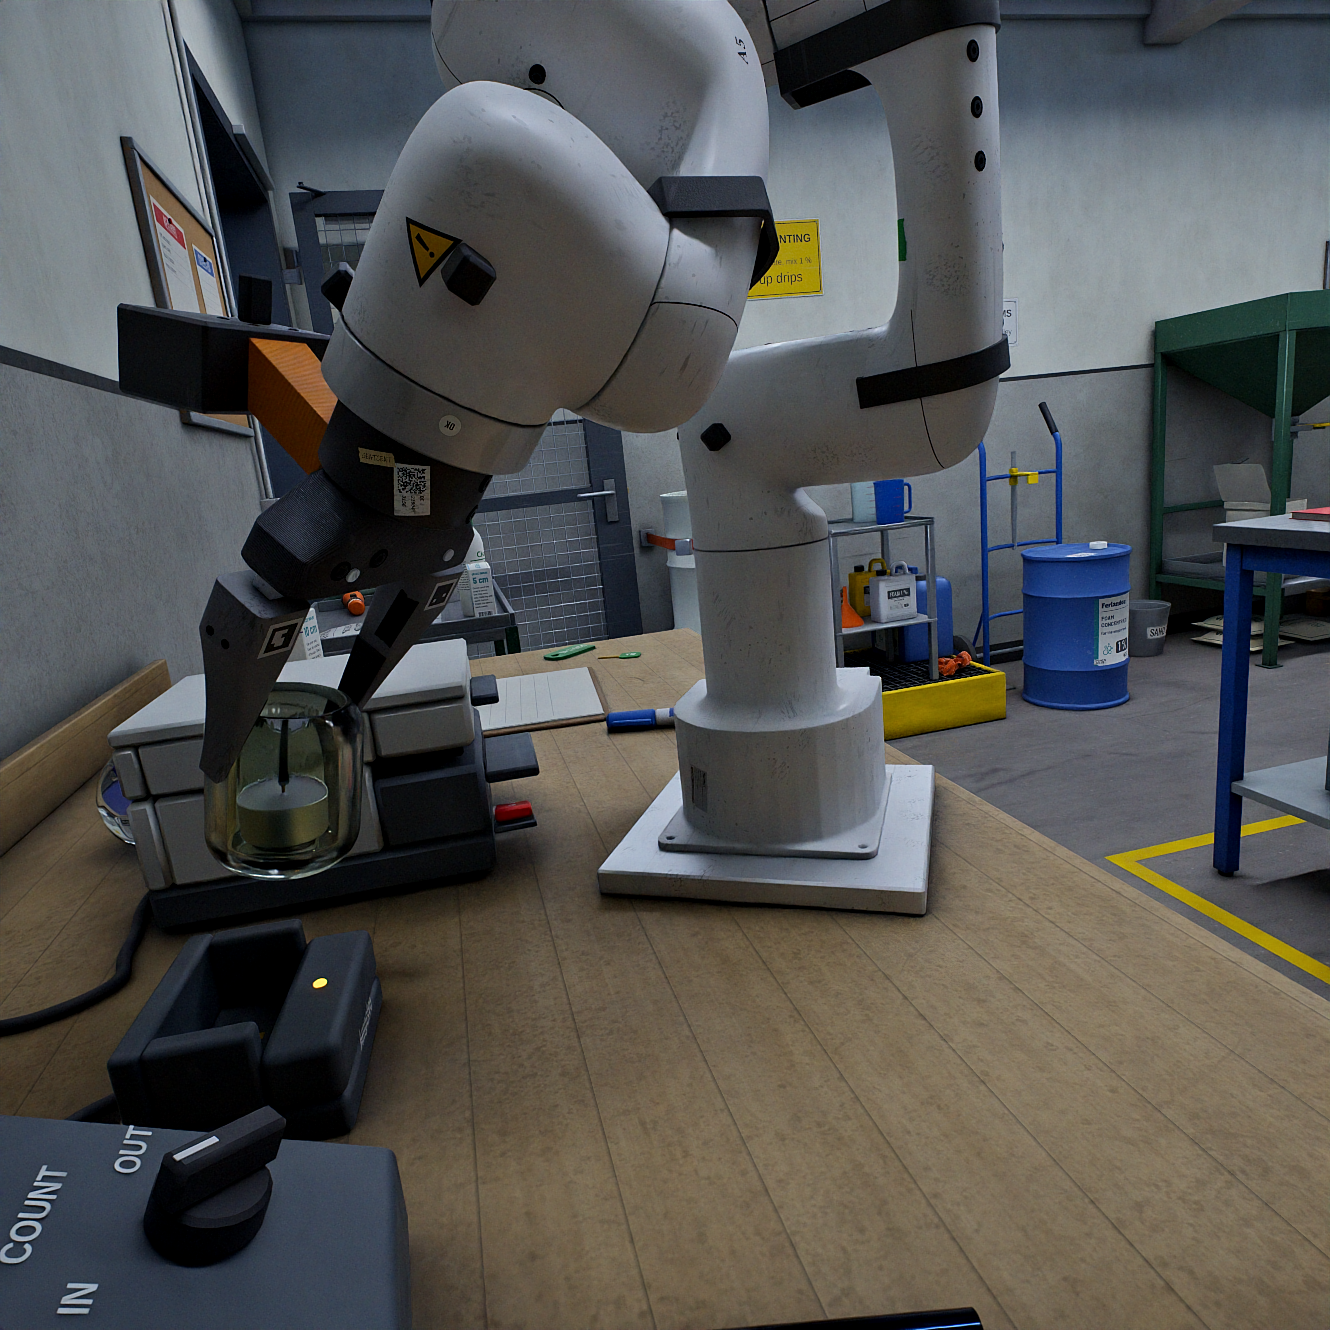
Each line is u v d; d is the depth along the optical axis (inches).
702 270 11.37
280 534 11.86
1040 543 154.73
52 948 20.82
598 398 11.85
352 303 11.16
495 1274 11.14
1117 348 162.11
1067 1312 9.92
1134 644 163.67
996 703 136.79
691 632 49.18
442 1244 11.66
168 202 63.31
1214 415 169.64
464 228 10.06
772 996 16.14
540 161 9.97
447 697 20.86
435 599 15.52
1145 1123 12.41
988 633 153.04
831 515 155.51
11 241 37.47
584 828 24.41
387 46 125.98
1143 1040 14.02
